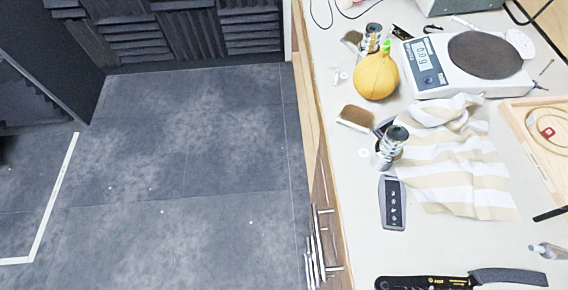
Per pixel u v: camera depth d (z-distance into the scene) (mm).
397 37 556
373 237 361
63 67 1350
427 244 355
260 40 1529
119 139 1445
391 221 363
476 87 442
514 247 350
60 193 1300
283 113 1503
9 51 1081
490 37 484
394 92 484
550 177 381
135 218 1229
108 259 1144
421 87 460
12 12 1107
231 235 1180
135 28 1393
